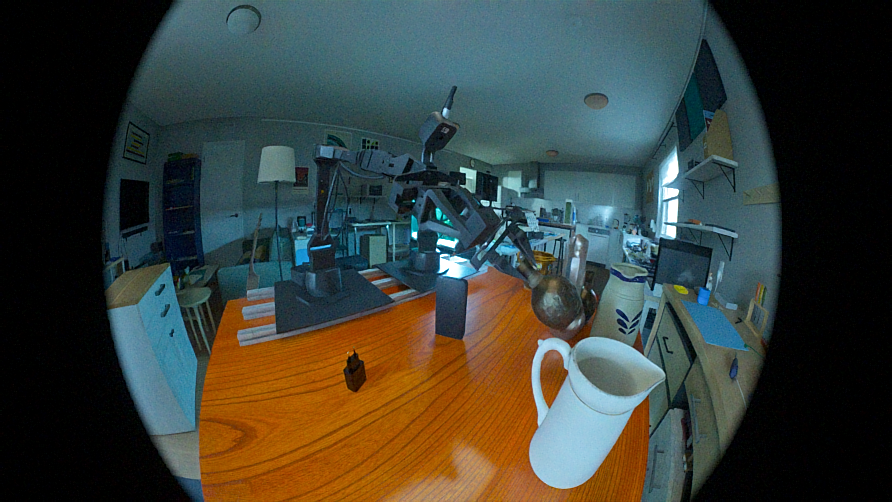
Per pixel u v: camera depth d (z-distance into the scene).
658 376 0.109
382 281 0.808
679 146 1.049
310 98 2.135
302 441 0.188
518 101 2.326
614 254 3.799
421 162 0.309
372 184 3.952
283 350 0.373
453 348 0.486
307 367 0.348
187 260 1.384
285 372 0.312
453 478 0.182
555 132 3.114
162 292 0.383
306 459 0.162
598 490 0.104
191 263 1.560
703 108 0.429
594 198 4.298
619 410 0.106
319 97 2.166
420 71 1.858
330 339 0.461
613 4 0.500
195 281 1.057
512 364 0.423
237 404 0.182
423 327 0.573
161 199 0.970
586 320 0.542
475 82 2.027
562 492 0.128
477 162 6.264
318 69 1.561
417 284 0.789
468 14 1.037
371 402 0.305
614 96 1.511
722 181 0.382
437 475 0.187
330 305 0.560
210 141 1.604
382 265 0.990
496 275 1.047
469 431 0.263
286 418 0.215
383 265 0.991
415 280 0.828
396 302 0.687
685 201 1.074
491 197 2.598
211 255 1.879
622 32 0.677
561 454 0.140
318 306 0.542
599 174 4.124
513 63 1.566
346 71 1.717
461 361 0.439
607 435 0.112
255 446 0.134
